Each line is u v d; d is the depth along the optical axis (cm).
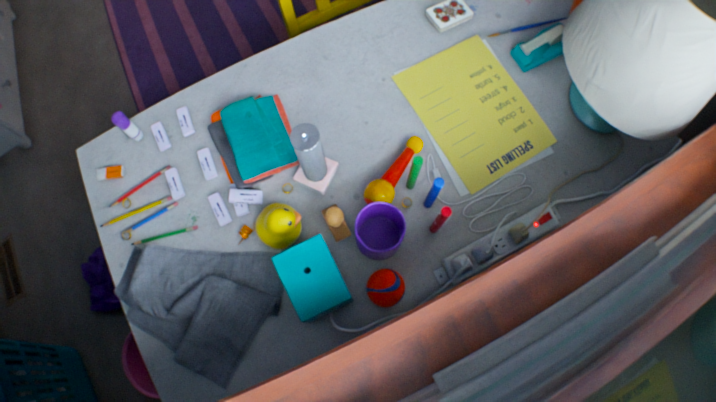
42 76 178.4
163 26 181.2
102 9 186.0
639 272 47.7
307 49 92.6
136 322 79.7
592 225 56.4
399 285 75.3
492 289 54.9
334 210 76.8
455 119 88.0
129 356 128.4
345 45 92.7
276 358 78.2
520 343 47.6
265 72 91.5
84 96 174.6
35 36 184.7
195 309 78.9
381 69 91.1
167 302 80.5
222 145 86.0
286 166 86.0
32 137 170.9
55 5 188.9
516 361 45.6
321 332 79.2
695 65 50.7
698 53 48.8
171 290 80.5
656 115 62.4
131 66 176.8
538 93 89.4
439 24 91.8
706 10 61.5
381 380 52.5
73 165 167.0
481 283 55.1
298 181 83.8
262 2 182.2
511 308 54.2
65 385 128.5
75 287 155.1
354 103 89.4
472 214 83.7
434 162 86.2
